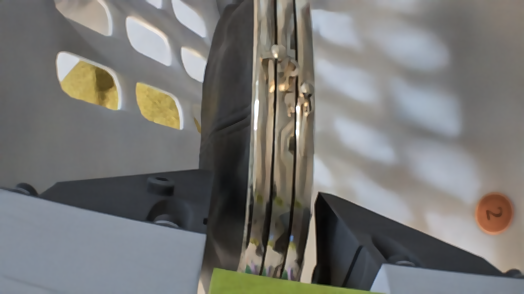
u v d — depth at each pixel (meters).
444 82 0.301
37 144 0.170
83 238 0.078
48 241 0.075
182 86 0.291
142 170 0.229
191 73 0.390
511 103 0.279
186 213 0.105
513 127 0.278
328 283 0.122
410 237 0.117
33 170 0.164
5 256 0.069
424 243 0.113
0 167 0.150
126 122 0.228
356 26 0.332
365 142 0.324
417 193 0.305
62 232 0.078
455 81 0.298
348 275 0.108
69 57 0.465
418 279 0.086
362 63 0.329
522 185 0.272
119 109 0.225
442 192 0.297
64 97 0.191
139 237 0.081
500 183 0.279
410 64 0.313
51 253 0.073
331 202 0.140
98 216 0.083
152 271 0.075
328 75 0.340
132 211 0.094
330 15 0.342
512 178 0.276
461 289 0.085
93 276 0.071
